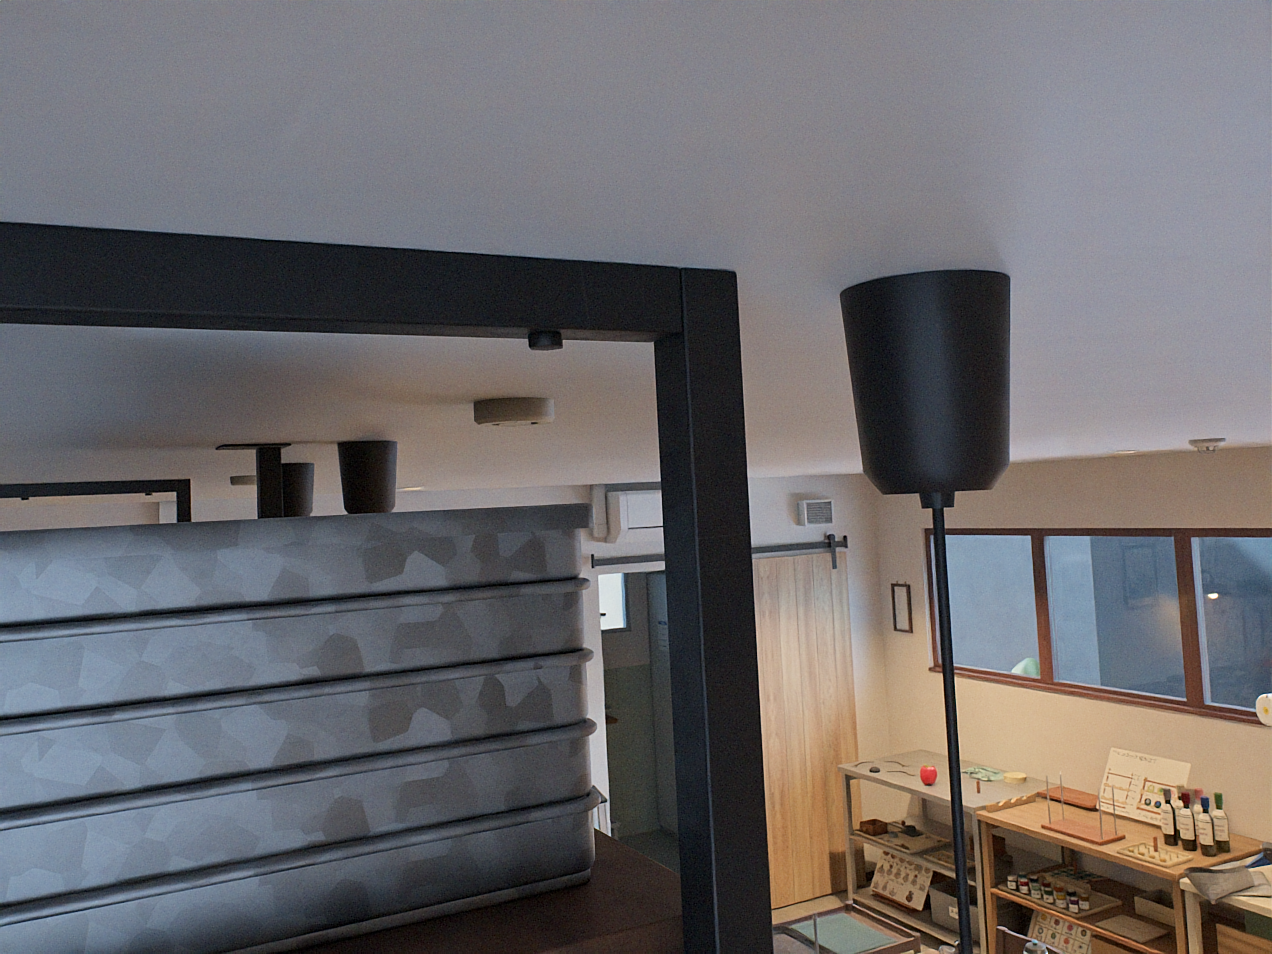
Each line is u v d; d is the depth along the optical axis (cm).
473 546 51.6
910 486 52.8
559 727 53.3
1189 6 23.8
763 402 121.0
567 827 52.8
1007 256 49.2
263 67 24.7
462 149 30.9
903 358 52.1
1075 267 52.5
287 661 47.3
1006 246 47.1
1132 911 488.7
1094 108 30.1
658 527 590.9
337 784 47.9
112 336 58.7
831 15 23.4
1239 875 414.7
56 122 27.4
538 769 52.3
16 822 41.8
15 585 42.7
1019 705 586.9
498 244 42.3
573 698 53.4
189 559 45.8
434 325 42.6
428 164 32.1
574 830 52.9
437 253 42.6
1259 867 442.3
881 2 22.9
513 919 49.3
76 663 43.5
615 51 24.7
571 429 149.7
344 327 42.0
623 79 26.4
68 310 36.4
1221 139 33.4
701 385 47.8
